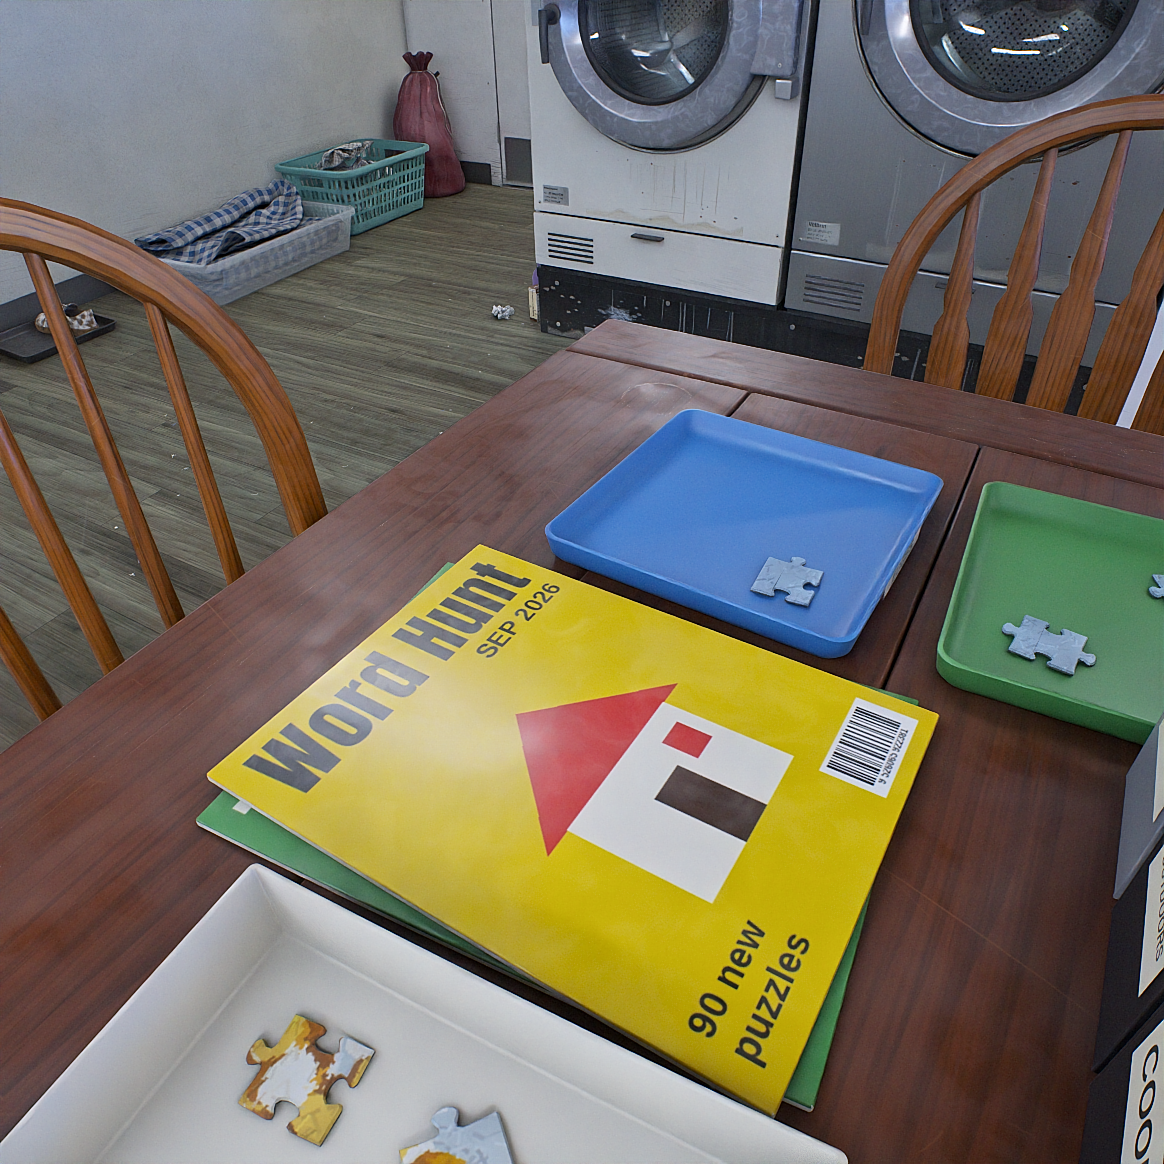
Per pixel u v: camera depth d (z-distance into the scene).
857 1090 0.284
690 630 0.454
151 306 0.538
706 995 0.301
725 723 0.402
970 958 0.319
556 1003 0.310
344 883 0.344
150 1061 0.278
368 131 3.990
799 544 0.524
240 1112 0.278
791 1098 0.278
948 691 0.430
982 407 0.669
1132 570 0.499
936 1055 0.292
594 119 2.157
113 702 0.432
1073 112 0.725
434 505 0.569
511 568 0.498
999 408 0.668
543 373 0.725
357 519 0.558
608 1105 0.280
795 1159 0.241
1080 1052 0.290
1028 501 0.542
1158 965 0.258
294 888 0.297
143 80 2.980
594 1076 0.271
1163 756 0.334
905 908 0.337
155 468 2.113
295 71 3.530
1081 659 0.438
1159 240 0.726
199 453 0.581
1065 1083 0.282
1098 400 0.800
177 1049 0.290
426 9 3.874
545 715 0.408
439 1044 0.296
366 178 3.750
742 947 0.315
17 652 0.520
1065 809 0.372
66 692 1.504
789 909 0.327
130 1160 0.266
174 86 3.090
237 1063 0.291
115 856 0.360
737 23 1.864
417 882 0.339
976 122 1.744
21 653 0.522
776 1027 0.292
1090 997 0.306
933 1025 0.300
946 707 0.421
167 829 0.371
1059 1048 0.292
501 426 0.653
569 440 0.635
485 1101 0.281
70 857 0.359
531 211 3.837
